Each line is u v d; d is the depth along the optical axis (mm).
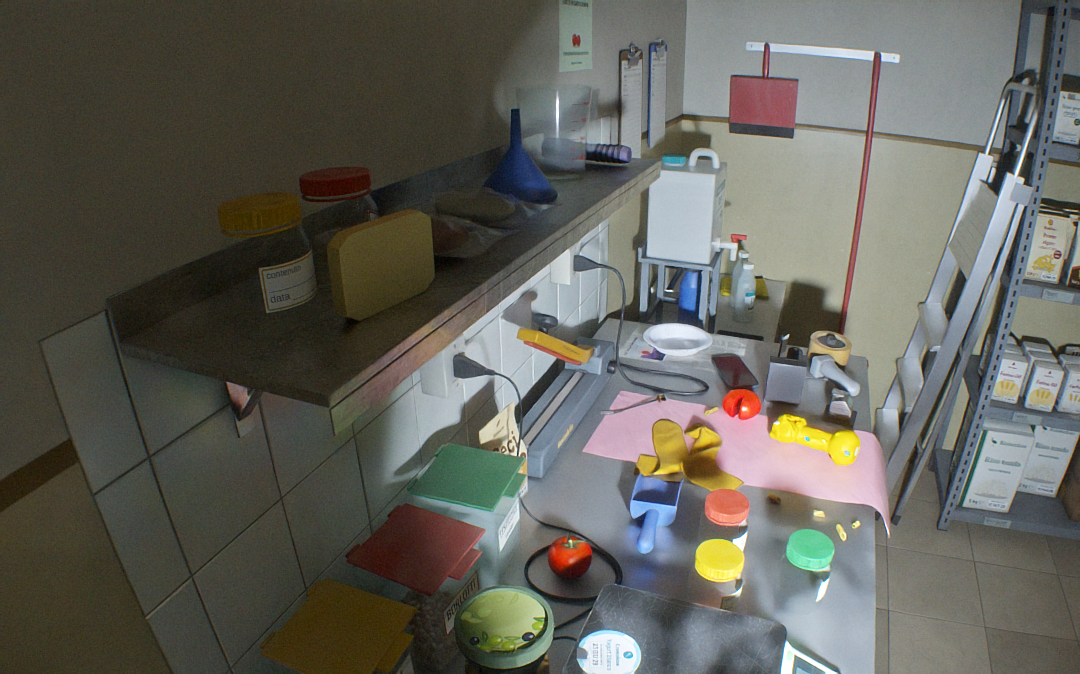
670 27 2187
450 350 1015
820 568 877
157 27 505
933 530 2346
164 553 604
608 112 1693
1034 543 2225
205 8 547
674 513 1084
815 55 2287
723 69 2433
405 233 581
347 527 904
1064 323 2290
